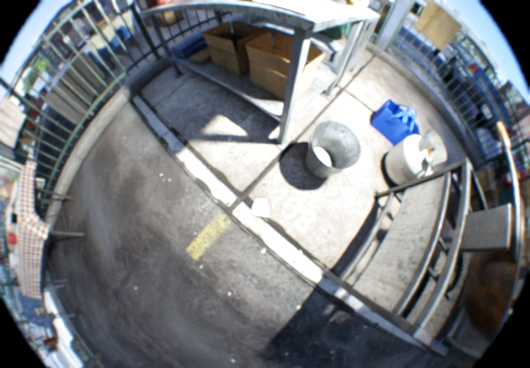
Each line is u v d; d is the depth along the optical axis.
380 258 0.487
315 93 0.820
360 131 1.030
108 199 0.915
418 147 0.613
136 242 0.836
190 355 0.604
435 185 0.395
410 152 0.652
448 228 0.784
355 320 0.675
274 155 0.981
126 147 1.031
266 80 0.751
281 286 0.776
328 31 1.152
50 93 0.456
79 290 0.646
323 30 1.141
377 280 0.412
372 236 0.658
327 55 0.968
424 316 0.141
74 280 0.670
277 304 0.745
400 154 0.733
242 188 0.930
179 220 0.881
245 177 0.947
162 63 1.204
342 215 0.876
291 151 0.986
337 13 0.261
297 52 0.379
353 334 0.639
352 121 1.053
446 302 0.240
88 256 0.772
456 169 0.294
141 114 1.119
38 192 0.489
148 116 1.105
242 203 0.906
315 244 0.837
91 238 0.821
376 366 0.469
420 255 0.303
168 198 0.917
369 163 0.962
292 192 0.919
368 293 0.400
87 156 1.036
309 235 0.852
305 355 0.614
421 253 0.304
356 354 0.568
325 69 0.891
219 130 1.036
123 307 0.680
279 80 0.693
